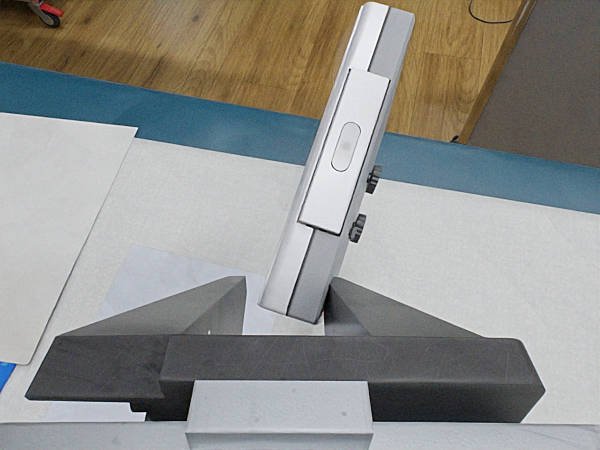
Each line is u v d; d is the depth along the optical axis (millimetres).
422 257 317
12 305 304
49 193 354
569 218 330
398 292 304
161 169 364
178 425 55
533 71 848
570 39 751
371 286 306
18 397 278
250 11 1596
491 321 292
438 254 318
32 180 361
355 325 82
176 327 70
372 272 312
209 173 361
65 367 60
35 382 59
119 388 58
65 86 421
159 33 1551
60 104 409
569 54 764
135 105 405
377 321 77
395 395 58
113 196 352
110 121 396
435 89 1376
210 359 57
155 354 62
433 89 1376
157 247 327
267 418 51
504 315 294
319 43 1499
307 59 1462
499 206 337
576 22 729
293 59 1465
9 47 1537
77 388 58
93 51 1515
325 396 53
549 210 334
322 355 58
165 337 64
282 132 384
